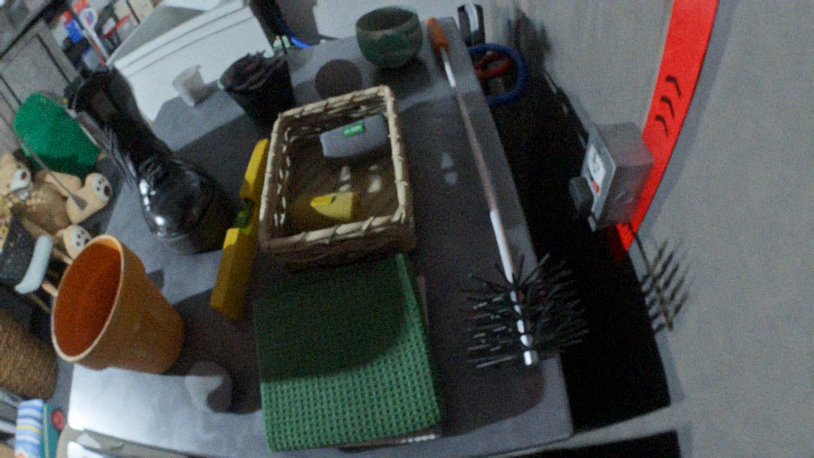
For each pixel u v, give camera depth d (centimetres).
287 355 32.4
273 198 38.7
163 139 61.7
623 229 39.8
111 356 26.6
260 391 34.1
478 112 48.6
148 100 97.8
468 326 34.4
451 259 38.3
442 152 45.9
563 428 27.9
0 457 98.0
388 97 42.6
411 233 37.7
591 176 36.0
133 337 28.6
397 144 38.3
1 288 147.7
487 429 29.2
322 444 27.8
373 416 28.3
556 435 27.7
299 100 57.4
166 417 33.5
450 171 44.1
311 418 28.9
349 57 61.7
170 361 35.9
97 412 34.5
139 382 36.3
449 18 63.8
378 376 30.2
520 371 31.3
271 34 121.3
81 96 32.4
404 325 32.1
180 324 38.3
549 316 29.8
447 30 61.4
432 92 52.3
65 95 201.7
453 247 38.9
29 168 186.3
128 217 52.2
